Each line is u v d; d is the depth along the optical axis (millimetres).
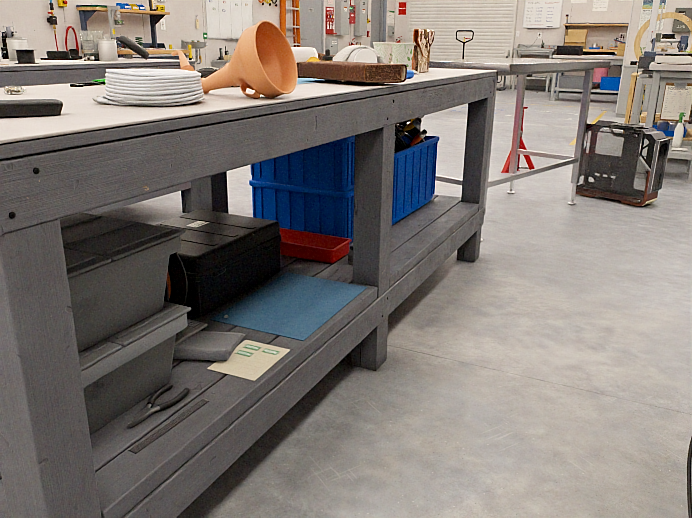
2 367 820
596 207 4040
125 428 1192
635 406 1820
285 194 2299
